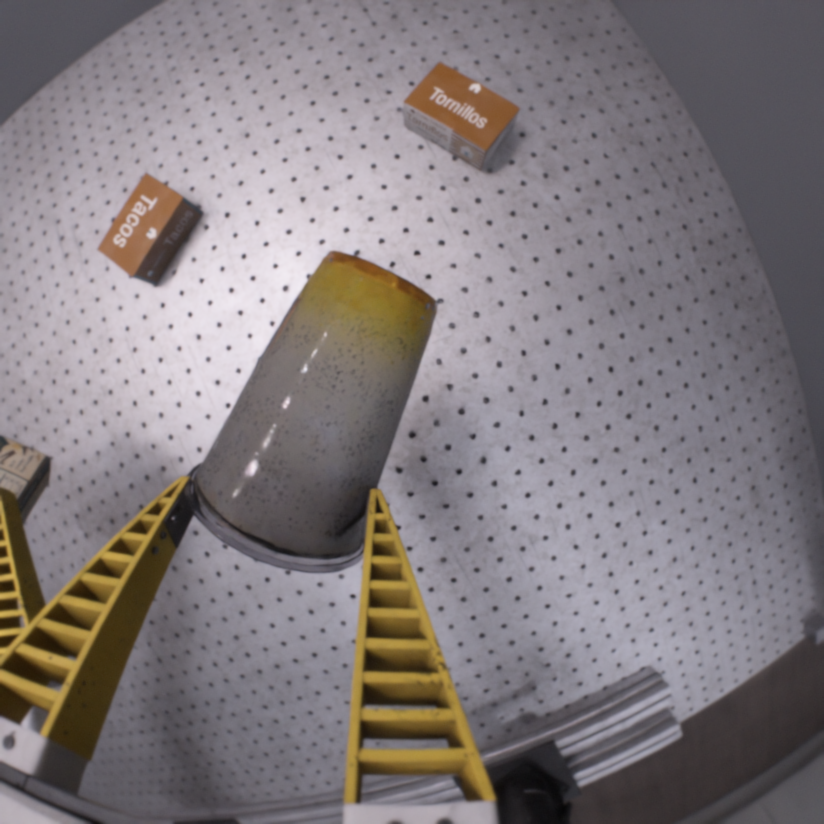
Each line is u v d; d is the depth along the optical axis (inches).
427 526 14.91
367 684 4.08
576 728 14.88
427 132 13.24
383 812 2.83
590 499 14.89
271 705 15.60
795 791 42.73
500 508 14.88
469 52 13.41
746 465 14.86
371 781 16.03
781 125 9.86
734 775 51.99
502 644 15.37
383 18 13.22
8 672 3.22
